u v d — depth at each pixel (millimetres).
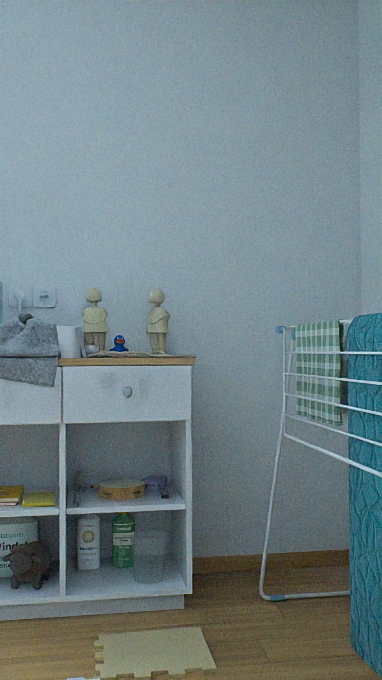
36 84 2447
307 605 2177
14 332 2084
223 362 2535
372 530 1507
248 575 2470
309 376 1885
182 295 2515
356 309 2622
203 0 2551
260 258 2565
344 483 2600
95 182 2473
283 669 1742
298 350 2081
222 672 1727
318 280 2600
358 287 2625
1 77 2428
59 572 2275
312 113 2610
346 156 2628
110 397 2071
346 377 2012
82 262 2460
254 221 2565
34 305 2419
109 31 2492
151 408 2090
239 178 2559
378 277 2471
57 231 2448
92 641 1915
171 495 2253
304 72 2608
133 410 2081
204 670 1723
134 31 2507
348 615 2094
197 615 2099
